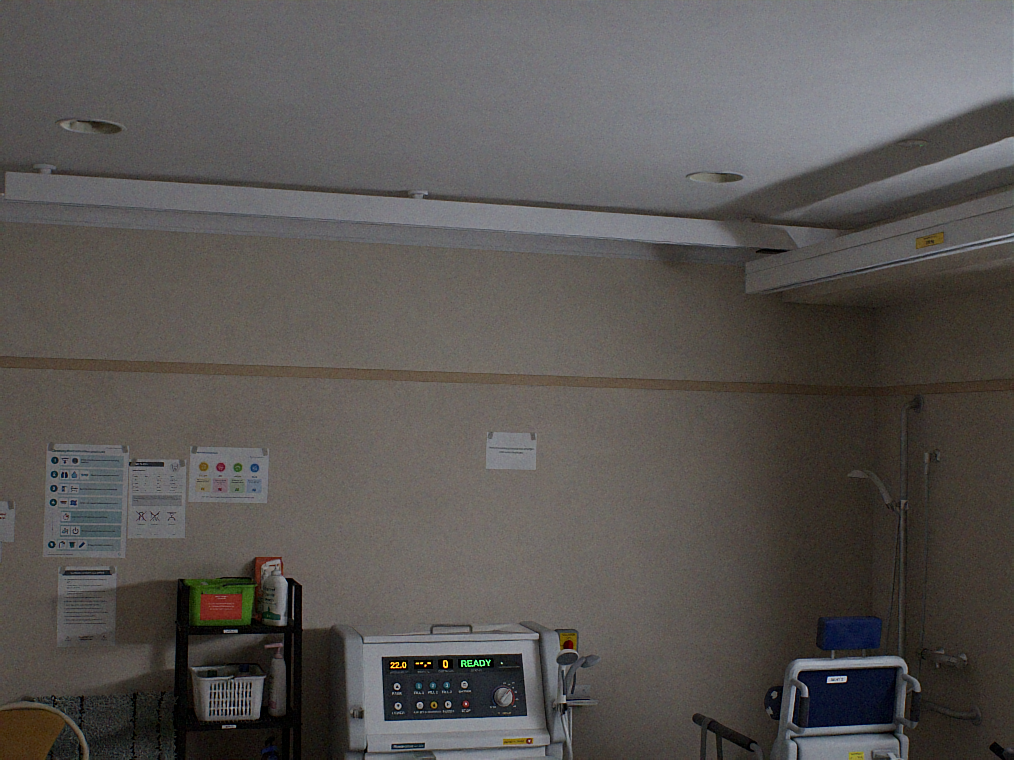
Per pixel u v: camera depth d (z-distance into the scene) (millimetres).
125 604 4924
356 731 4610
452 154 3989
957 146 3714
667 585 5517
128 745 4827
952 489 5231
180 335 5016
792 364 5712
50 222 4895
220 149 3978
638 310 5527
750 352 5660
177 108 3480
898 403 5629
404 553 5220
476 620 5289
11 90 3314
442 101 3360
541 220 4689
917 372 5498
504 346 5363
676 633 5520
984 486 5032
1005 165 3944
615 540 5462
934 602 5321
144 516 4954
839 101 3265
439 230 5270
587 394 5452
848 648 4537
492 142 3816
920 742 5374
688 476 5561
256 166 4223
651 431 5523
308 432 5135
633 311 5521
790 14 2611
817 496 5722
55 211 4886
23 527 4835
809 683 4526
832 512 5739
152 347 4986
